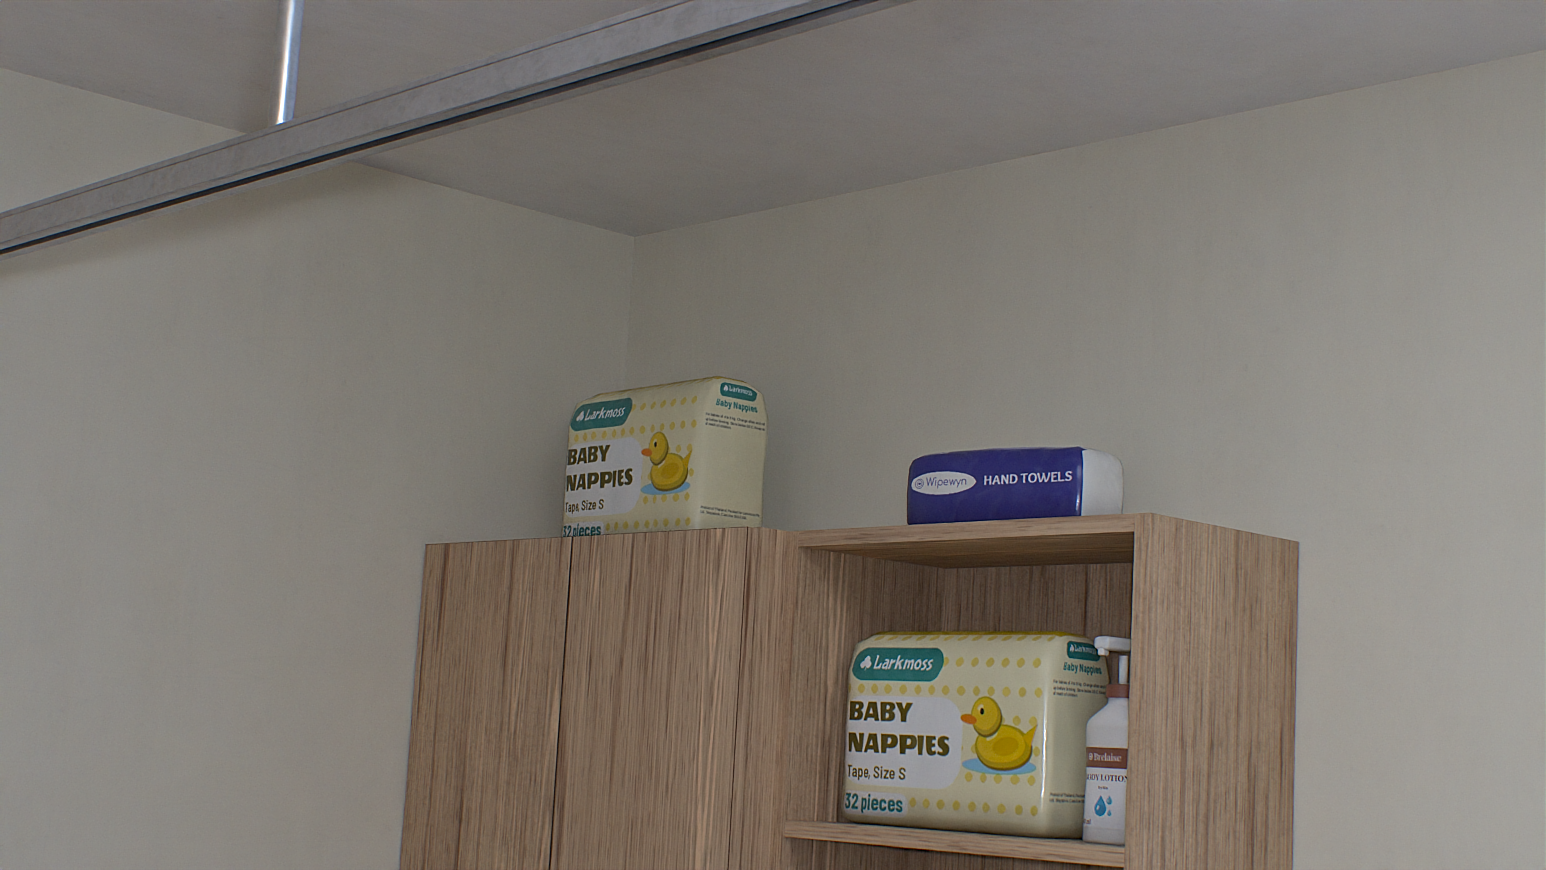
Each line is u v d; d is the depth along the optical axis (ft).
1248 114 7.922
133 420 8.537
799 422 9.387
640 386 10.195
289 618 8.957
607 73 2.828
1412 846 7.044
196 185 3.458
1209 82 7.630
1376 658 7.234
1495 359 7.079
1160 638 6.919
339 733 9.083
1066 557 7.897
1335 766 7.287
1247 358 7.773
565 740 8.550
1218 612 7.146
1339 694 7.314
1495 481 7.018
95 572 8.384
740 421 8.958
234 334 8.871
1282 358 7.667
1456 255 7.234
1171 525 7.001
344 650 9.127
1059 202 8.509
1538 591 6.859
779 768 7.959
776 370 9.539
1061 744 7.440
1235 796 7.141
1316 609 7.424
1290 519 7.549
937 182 8.999
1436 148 7.346
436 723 9.181
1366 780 7.197
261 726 8.833
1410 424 7.268
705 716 7.989
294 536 8.999
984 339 8.689
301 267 9.111
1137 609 6.908
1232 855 7.107
